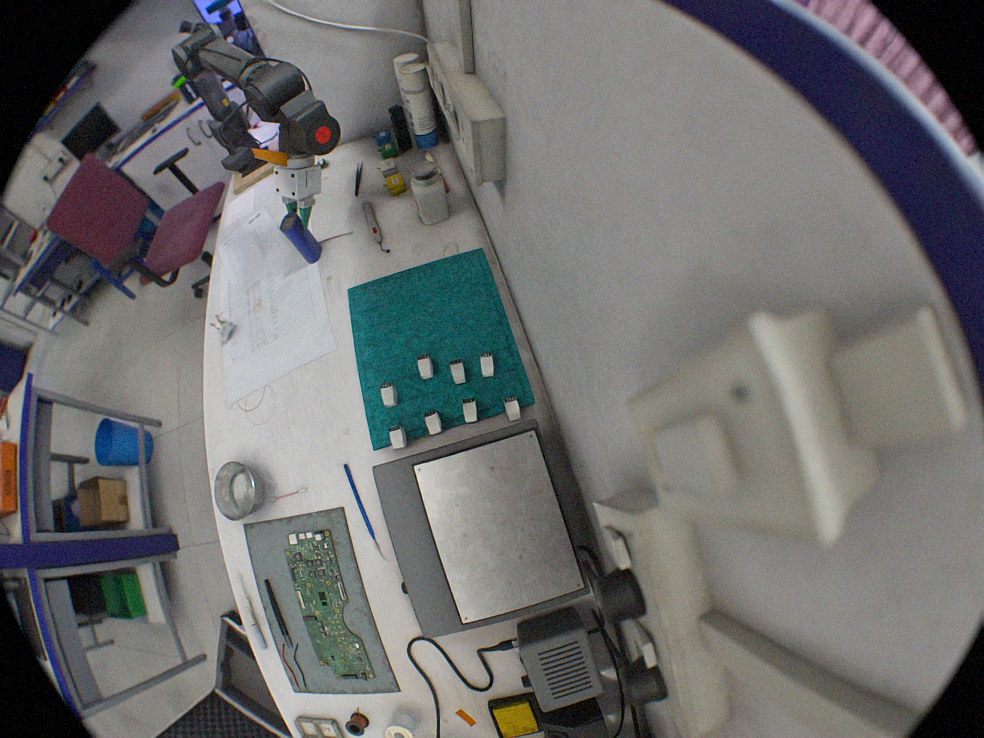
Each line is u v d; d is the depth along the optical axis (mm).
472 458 380
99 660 776
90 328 1397
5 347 1051
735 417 71
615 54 91
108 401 1247
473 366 472
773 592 97
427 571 354
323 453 445
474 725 342
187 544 1071
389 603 393
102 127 679
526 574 346
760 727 93
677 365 143
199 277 1433
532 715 332
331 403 464
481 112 245
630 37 78
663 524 160
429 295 501
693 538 158
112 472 1137
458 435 452
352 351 484
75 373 1305
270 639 368
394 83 516
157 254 901
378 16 359
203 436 1203
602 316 211
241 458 442
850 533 61
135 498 963
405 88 449
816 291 62
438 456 385
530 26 132
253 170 591
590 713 285
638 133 106
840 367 52
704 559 152
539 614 390
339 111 533
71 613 402
